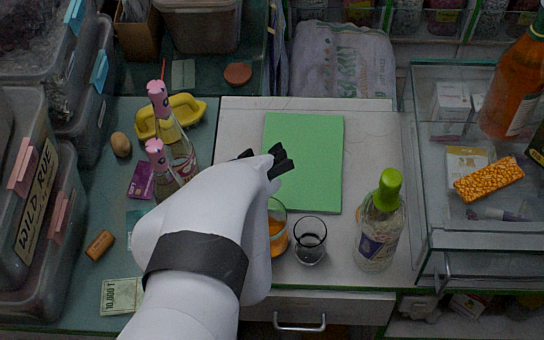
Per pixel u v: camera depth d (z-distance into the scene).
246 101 1.266
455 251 0.900
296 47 2.035
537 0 2.190
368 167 1.163
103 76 1.145
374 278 1.036
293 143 1.187
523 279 1.020
